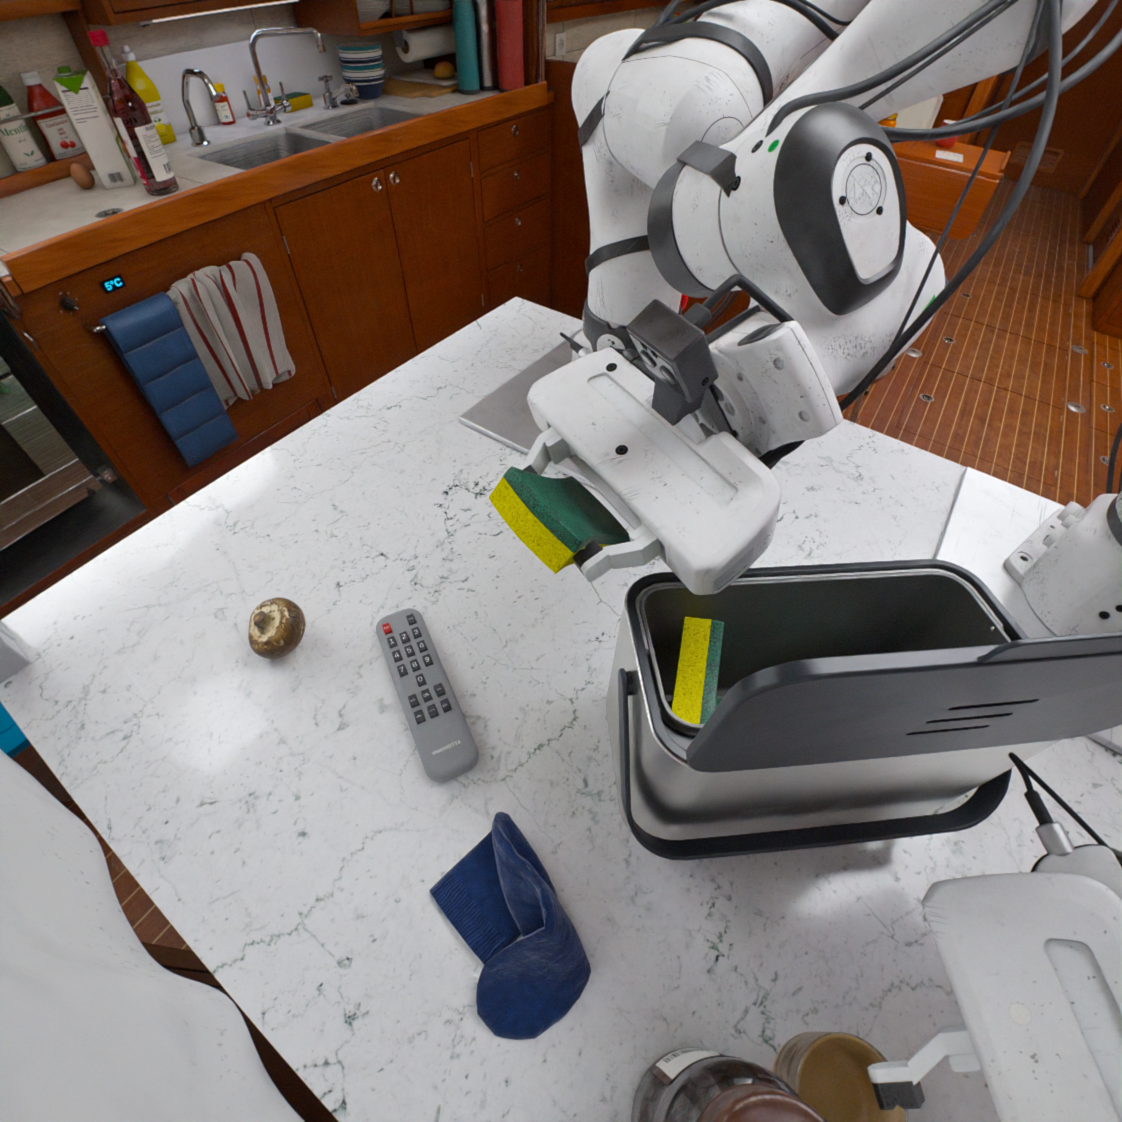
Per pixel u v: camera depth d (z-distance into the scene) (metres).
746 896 0.412
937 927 0.237
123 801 0.445
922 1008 0.367
